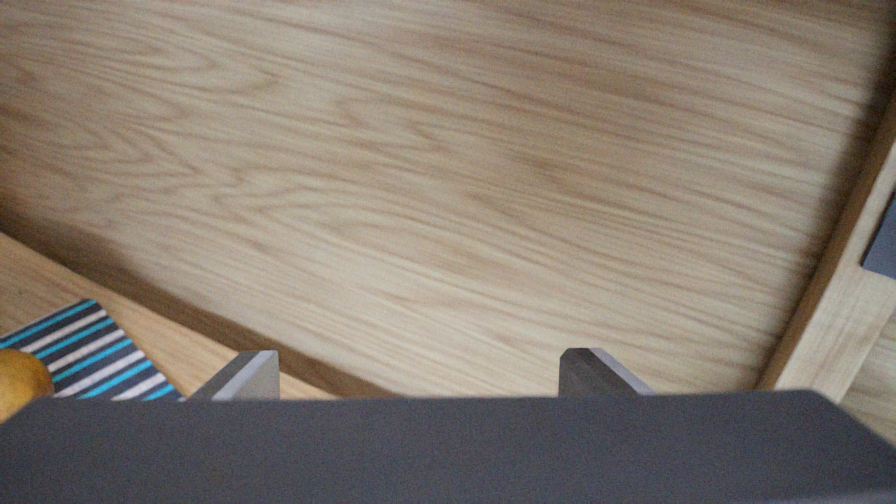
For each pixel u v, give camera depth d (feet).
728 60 0.901
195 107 1.469
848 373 0.936
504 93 1.091
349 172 1.351
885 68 0.803
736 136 0.951
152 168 1.667
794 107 0.890
